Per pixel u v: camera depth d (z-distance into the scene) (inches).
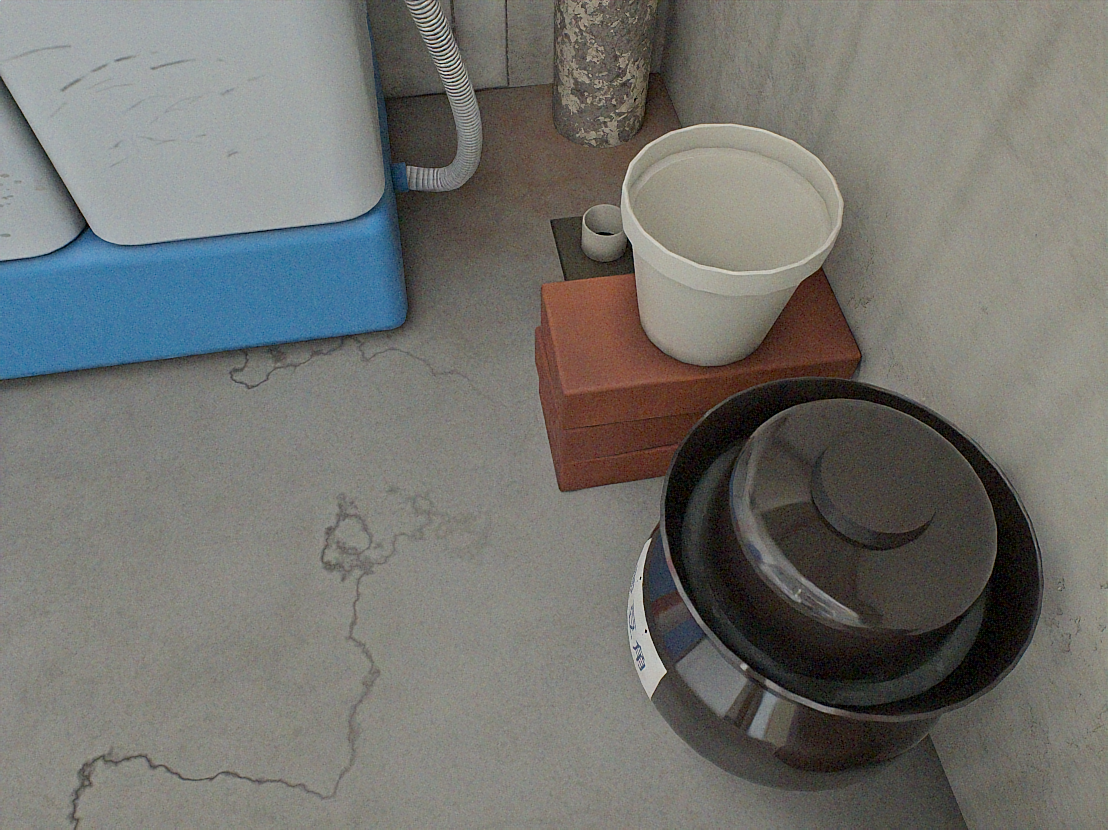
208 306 30.86
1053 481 19.08
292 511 30.27
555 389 27.57
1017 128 18.63
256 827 24.63
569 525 30.08
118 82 23.31
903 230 23.71
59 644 27.54
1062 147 17.40
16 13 21.36
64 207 27.31
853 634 16.78
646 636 22.01
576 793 25.22
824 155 27.73
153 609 28.22
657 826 24.75
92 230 28.19
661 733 26.19
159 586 28.66
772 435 18.77
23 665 27.15
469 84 30.54
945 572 16.97
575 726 26.28
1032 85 17.99
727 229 26.95
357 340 34.58
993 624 18.87
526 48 42.22
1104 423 17.32
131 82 23.38
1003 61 18.76
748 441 18.95
